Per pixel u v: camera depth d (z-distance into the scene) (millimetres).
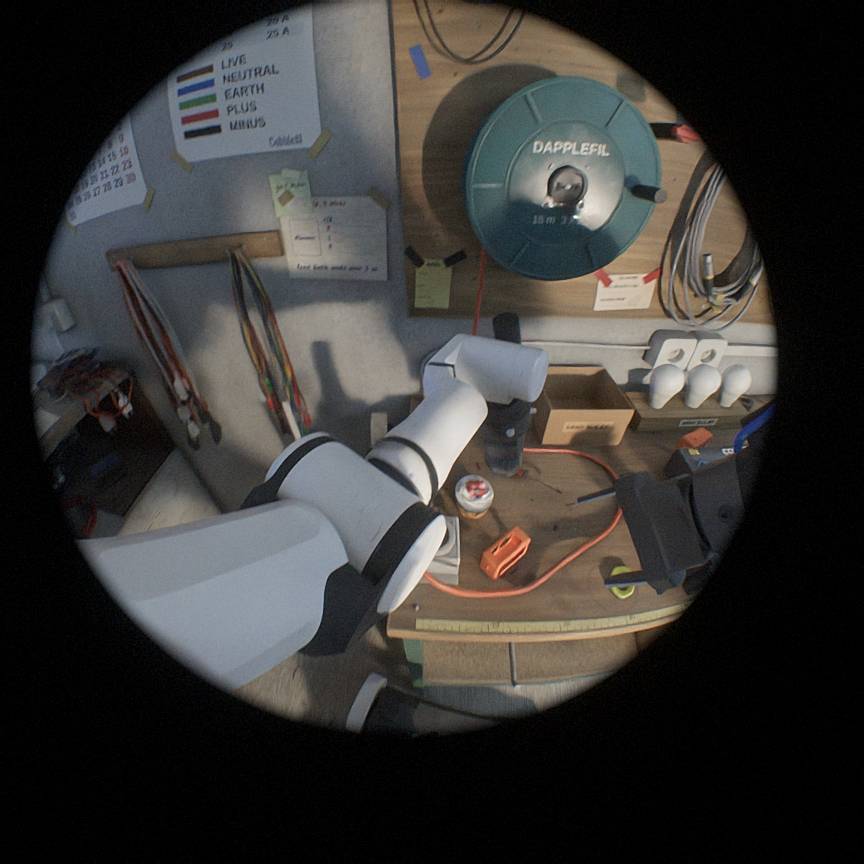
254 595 134
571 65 421
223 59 457
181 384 807
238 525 164
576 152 388
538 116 369
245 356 817
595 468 612
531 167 406
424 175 541
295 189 583
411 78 459
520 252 468
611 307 639
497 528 528
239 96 496
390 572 186
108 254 665
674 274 552
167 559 122
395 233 618
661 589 265
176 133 532
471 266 623
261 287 666
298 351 794
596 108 356
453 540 462
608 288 617
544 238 456
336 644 173
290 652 154
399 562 187
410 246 612
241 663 117
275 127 525
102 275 715
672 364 638
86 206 613
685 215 523
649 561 273
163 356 792
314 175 569
